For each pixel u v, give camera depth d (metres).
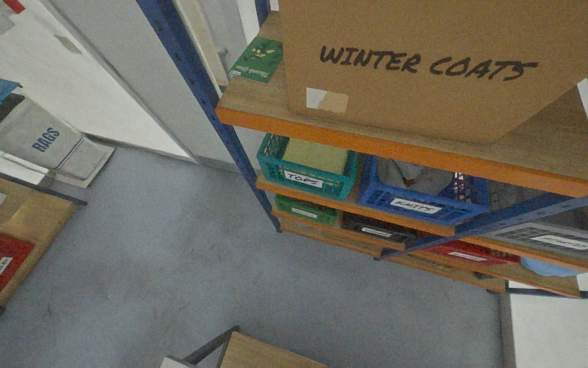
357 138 0.464
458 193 0.777
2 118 1.738
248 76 0.555
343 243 1.657
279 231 1.871
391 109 0.413
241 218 1.949
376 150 0.481
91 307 1.709
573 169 0.407
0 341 1.644
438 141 0.448
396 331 1.542
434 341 1.507
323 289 1.677
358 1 0.275
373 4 0.273
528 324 1.356
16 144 1.619
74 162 2.016
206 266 1.793
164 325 1.632
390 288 1.656
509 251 0.789
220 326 1.610
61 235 1.970
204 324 1.621
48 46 1.200
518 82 0.311
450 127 0.416
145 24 0.890
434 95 0.362
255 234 1.882
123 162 2.269
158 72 1.134
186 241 1.888
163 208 2.028
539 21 0.247
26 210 1.978
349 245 1.648
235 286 1.718
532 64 0.286
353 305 1.622
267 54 0.587
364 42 0.316
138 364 1.540
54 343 1.620
